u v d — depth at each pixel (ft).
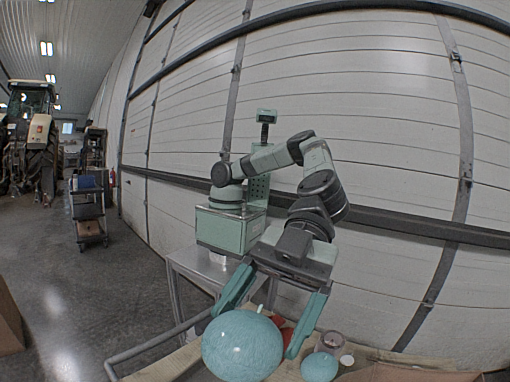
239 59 3.571
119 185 9.063
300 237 0.613
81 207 5.793
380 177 2.300
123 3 7.491
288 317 3.221
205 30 4.318
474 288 1.280
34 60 7.539
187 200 4.786
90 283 3.547
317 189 0.835
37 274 2.505
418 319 1.820
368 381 0.491
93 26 8.693
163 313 3.570
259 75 3.334
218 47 3.983
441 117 1.665
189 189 4.704
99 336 2.101
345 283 2.617
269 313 1.548
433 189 1.848
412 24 1.553
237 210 2.461
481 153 1.314
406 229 1.927
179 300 2.504
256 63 3.358
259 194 2.791
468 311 1.259
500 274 0.971
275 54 3.096
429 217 1.875
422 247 1.939
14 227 3.552
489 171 1.247
